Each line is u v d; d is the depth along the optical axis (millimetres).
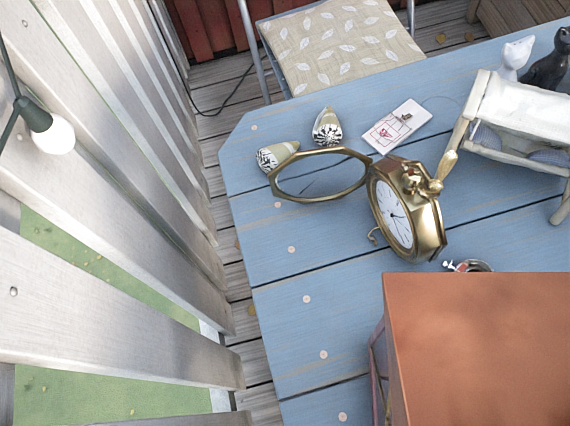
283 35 1015
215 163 1483
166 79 1130
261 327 517
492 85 433
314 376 487
